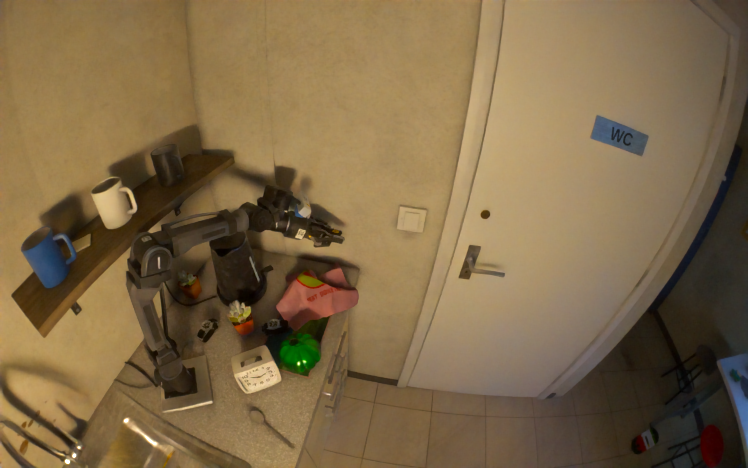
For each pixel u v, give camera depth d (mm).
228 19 638
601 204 699
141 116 614
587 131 603
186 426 527
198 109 820
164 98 679
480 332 1124
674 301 1538
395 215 895
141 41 526
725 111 349
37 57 259
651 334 1619
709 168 470
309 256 1076
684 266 1419
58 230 416
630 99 509
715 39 261
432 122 710
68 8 278
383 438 1263
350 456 1177
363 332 1281
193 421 543
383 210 894
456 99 661
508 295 978
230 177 949
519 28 519
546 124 631
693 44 323
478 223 844
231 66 721
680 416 929
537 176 715
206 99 795
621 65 472
